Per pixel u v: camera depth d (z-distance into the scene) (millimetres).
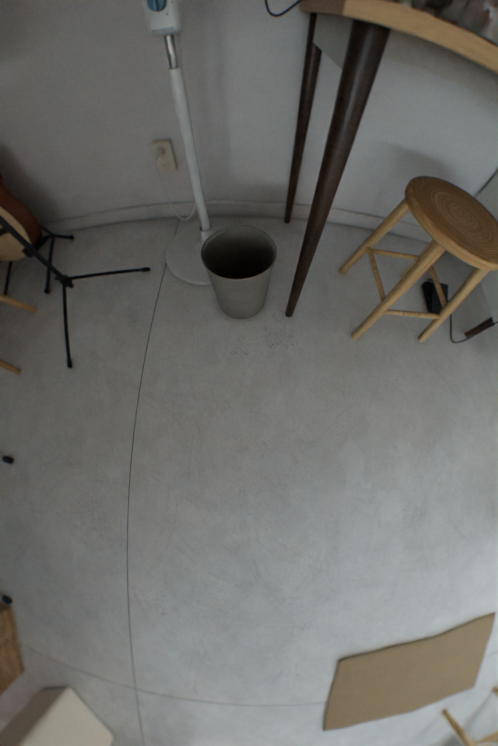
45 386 735
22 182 616
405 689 450
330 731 411
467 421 712
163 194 817
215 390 736
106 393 731
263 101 470
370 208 825
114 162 642
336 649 525
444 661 471
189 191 812
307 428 710
